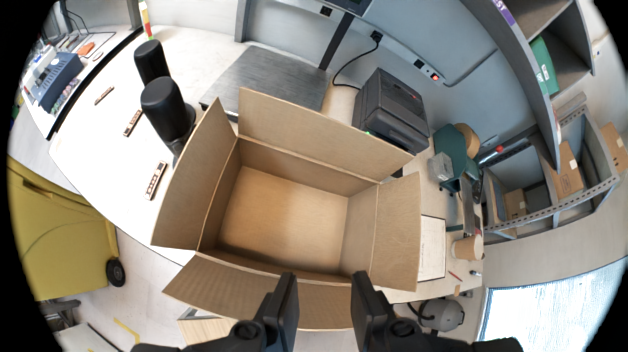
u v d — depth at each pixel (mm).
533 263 641
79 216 310
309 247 367
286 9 448
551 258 483
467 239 489
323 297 195
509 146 627
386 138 474
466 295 1120
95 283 268
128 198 241
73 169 150
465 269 537
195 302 104
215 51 475
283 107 215
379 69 476
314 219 395
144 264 696
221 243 302
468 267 549
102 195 201
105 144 233
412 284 195
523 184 926
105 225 555
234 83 403
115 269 496
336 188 402
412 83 621
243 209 345
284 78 470
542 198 754
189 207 171
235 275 180
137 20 331
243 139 278
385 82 518
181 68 402
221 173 241
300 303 169
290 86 466
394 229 266
